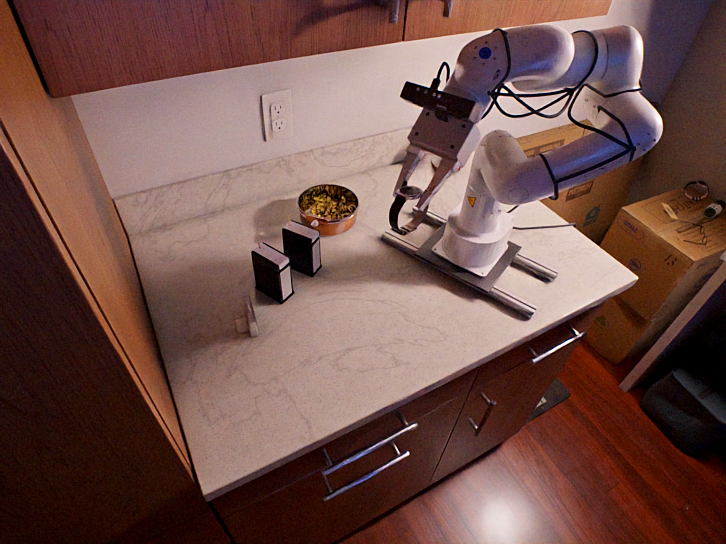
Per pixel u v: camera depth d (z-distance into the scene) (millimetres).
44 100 475
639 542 1424
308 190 1094
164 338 828
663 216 1626
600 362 1924
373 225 1086
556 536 1432
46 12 454
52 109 514
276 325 861
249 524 878
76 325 377
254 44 581
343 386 774
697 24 1598
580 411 1755
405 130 1226
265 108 998
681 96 1751
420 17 672
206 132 973
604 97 710
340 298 916
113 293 508
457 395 981
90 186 642
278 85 984
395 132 1214
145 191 980
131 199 969
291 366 798
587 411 1756
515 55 637
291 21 585
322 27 610
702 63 1648
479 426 1098
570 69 680
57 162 430
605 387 1837
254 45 582
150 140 924
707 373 1604
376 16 637
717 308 1637
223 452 684
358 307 901
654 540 1429
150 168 963
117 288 558
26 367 379
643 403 1762
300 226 911
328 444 807
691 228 1583
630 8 1370
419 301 920
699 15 1569
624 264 1702
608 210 2003
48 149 404
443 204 1158
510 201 745
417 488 1374
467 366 817
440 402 956
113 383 443
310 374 788
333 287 937
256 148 1058
